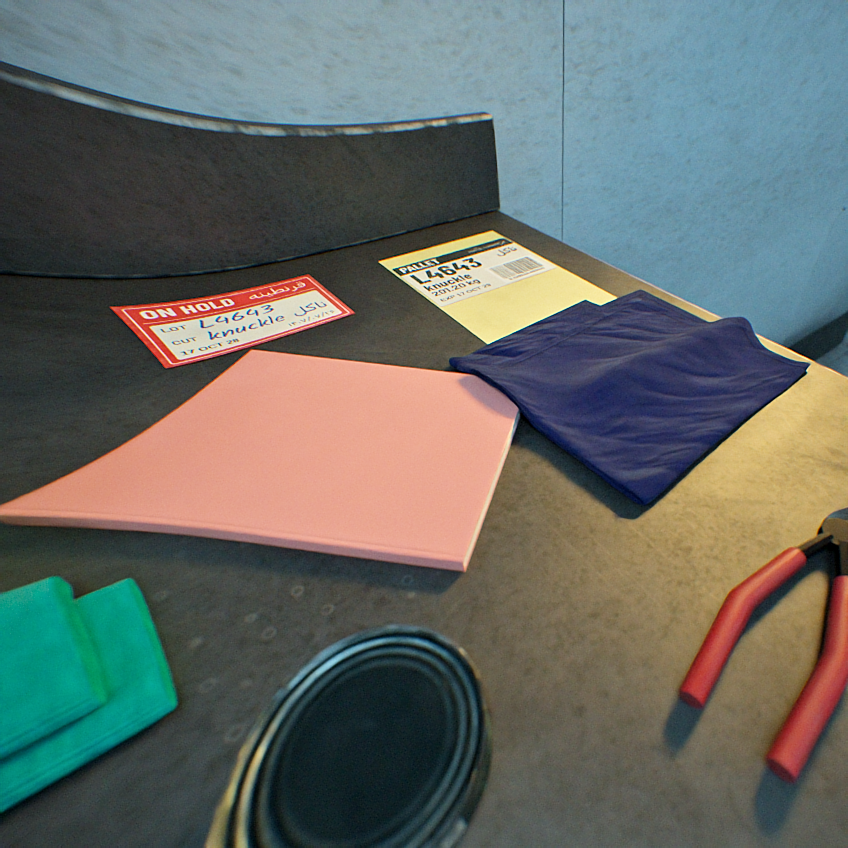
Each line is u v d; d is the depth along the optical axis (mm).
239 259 504
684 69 765
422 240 581
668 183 870
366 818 165
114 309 437
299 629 240
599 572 265
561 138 686
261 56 477
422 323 448
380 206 558
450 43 550
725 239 1081
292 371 373
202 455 309
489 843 184
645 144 789
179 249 479
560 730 211
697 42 759
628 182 809
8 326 407
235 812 168
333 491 289
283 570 263
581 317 455
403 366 399
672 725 213
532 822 189
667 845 185
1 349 387
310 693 191
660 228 922
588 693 221
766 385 380
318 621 243
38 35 436
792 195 1159
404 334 434
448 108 575
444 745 179
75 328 414
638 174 813
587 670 228
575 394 357
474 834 186
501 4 568
